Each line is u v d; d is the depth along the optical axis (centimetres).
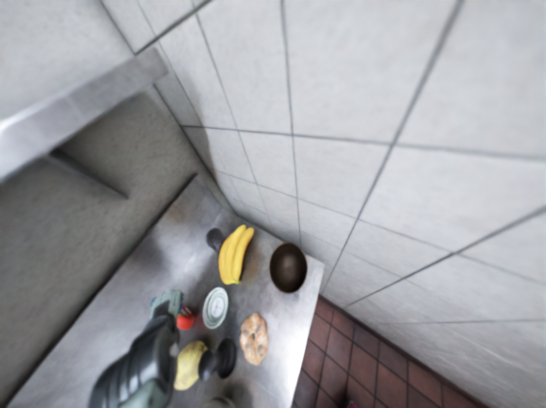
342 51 14.2
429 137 14.8
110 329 39.6
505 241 17.2
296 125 22.6
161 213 47.1
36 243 27.9
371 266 38.3
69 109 16.1
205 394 35.1
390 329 65.8
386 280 38.8
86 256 34.3
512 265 18.5
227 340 38.6
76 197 31.0
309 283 41.4
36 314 29.7
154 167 42.5
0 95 22.1
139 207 41.4
